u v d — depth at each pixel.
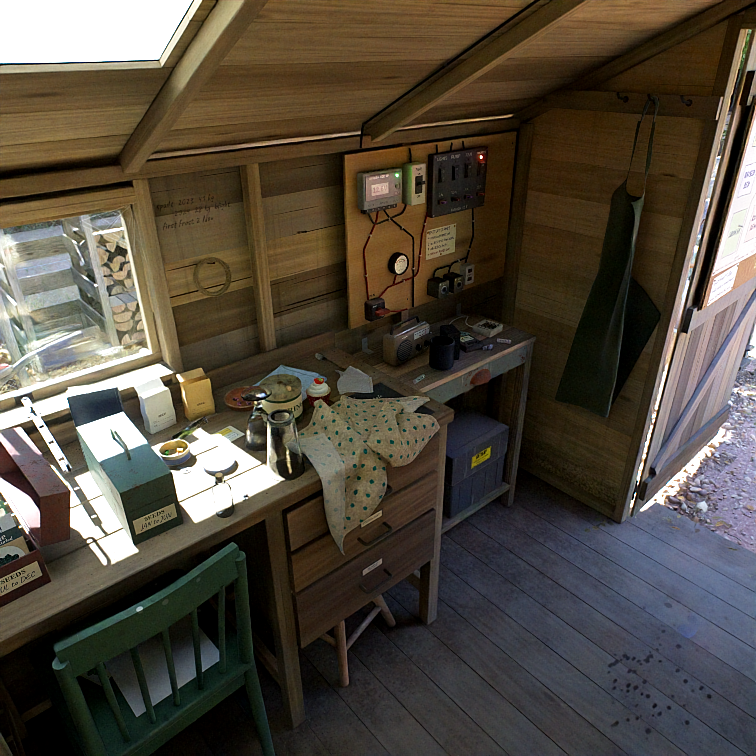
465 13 1.185
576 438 2.537
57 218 1.373
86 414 1.403
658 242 2.003
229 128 1.426
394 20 1.118
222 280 1.692
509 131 2.247
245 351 1.830
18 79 0.912
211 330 1.727
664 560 2.280
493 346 2.118
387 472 1.549
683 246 1.908
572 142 2.120
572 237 2.241
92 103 1.071
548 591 2.157
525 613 2.075
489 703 1.790
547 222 2.305
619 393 2.306
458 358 2.028
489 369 2.075
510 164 2.242
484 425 2.365
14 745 1.305
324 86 1.346
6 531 1.074
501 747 1.677
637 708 1.769
